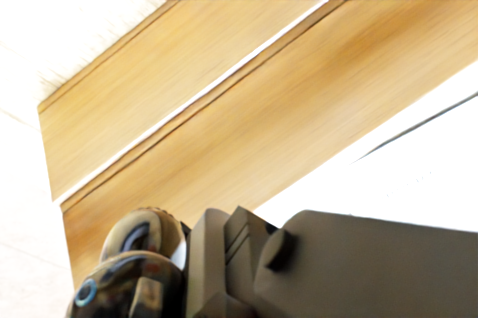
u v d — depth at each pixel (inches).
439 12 8.92
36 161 14.35
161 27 12.07
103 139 11.67
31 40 12.13
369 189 12.60
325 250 2.76
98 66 12.69
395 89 8.81
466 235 1.97
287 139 9.49
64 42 12.36
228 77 10.68
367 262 2.40
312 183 9.18
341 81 9.37
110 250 5.19
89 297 4.31
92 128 11.97
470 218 14.60
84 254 10.87
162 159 10.76
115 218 10.81
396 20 9.27
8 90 12.79
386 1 9.51
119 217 10.76
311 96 9.56
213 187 9.90
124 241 5.19
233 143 10.03
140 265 4.39
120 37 12.64
